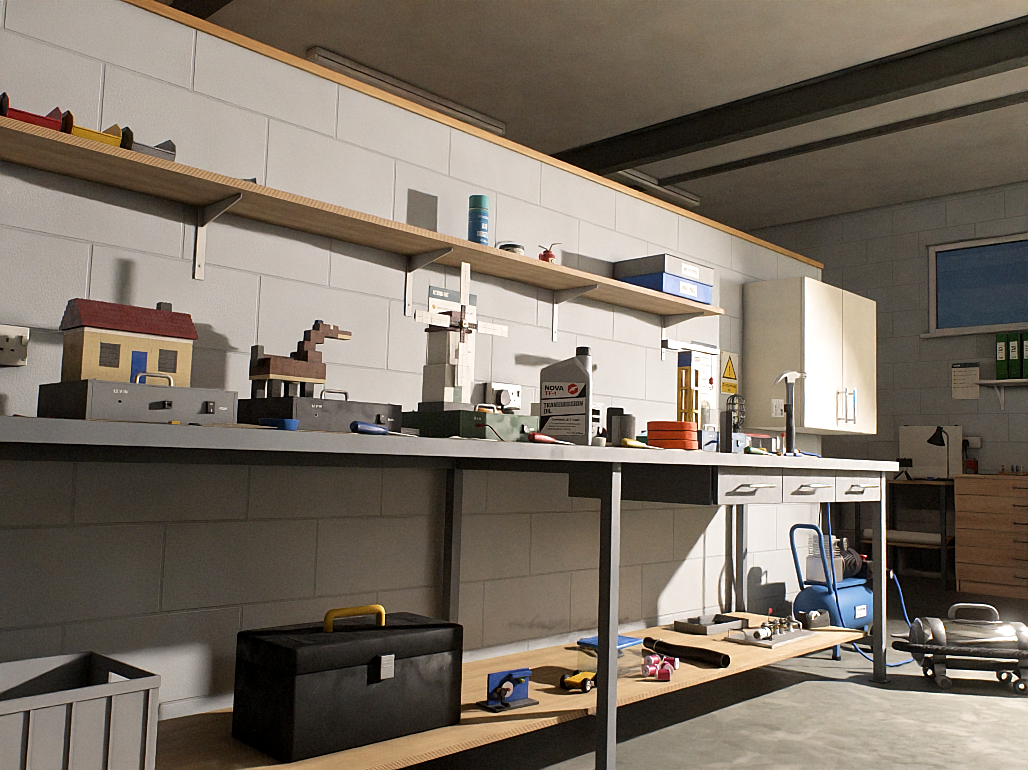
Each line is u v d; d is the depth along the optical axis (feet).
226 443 5.193
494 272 10.072
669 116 19.786
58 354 6.879
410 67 17.687
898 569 24.875
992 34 15.529
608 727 7.807
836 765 8.562
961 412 24.061
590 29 15.933
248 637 6.759
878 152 21.640
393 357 9.204
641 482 9.855
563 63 17.317
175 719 7.240
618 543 8.008
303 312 8.457
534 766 8.290
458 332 8.249
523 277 10.298
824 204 25.983
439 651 7.232
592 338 11.533
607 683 7.833
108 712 5.494
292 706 6.314
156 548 7.366
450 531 9.405
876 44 16.187
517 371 10.512
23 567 6.646
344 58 17.309
